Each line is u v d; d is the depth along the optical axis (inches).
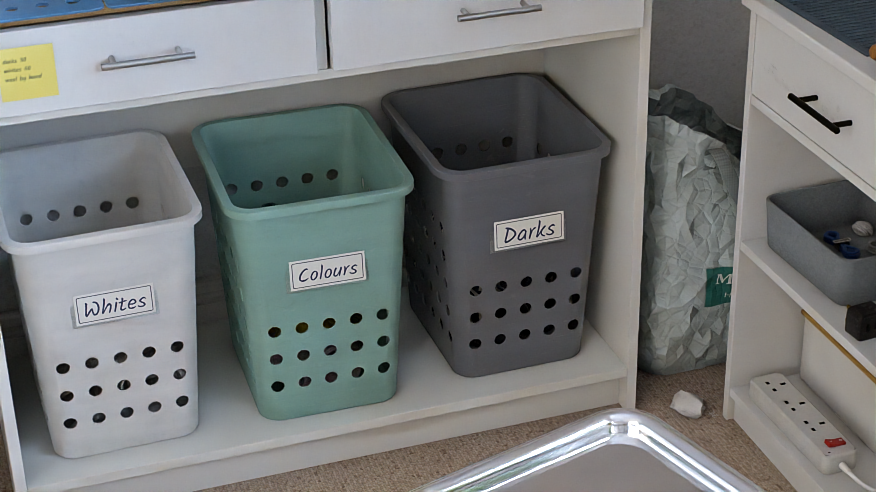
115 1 89.99
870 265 99.68
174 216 107.80
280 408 108.94
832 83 94.24
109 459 106.10
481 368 113.27
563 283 112.04
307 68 96.39
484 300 110.57
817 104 96.20
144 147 111.56
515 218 108.17
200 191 117.02
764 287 110.91
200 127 111.68
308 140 114.65
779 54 99.44
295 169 115.21
